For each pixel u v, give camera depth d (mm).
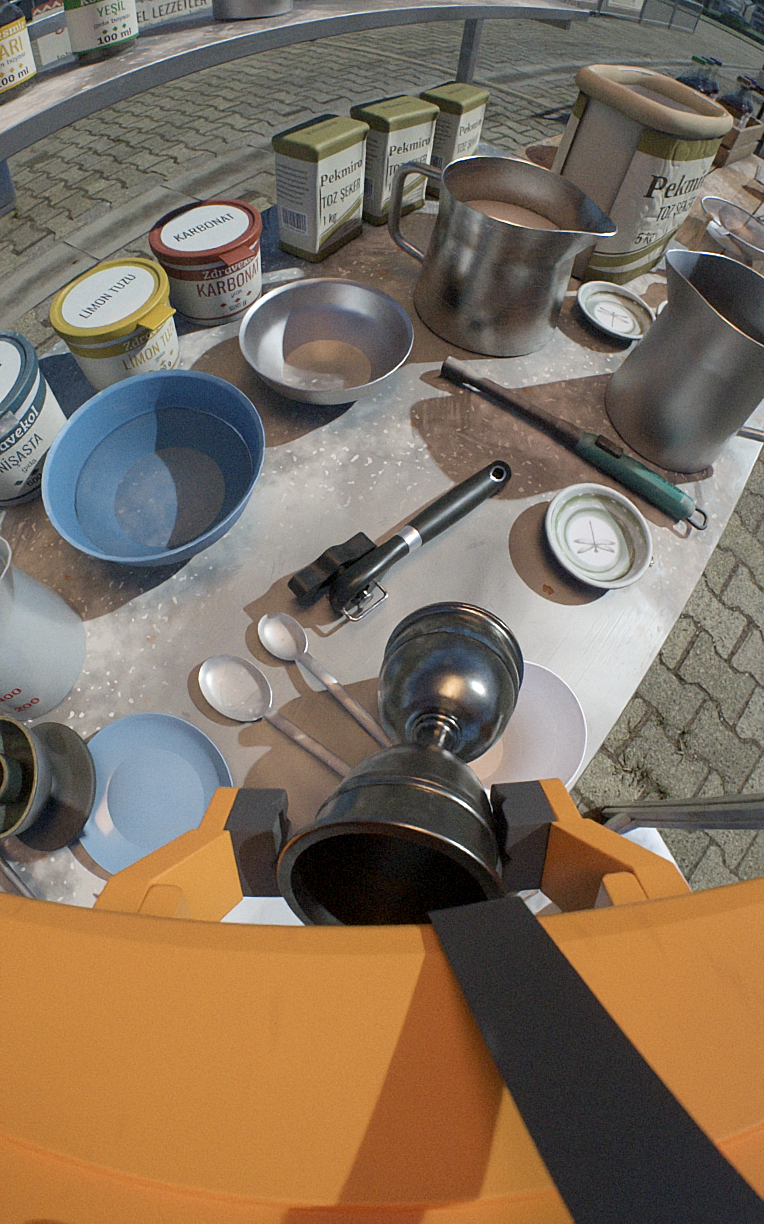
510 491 460
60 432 376
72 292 400
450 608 167
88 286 403
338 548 396
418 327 520
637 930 59
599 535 442
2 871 314
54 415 403
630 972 53
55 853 343
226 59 235
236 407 405
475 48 529
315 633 409
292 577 385
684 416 420
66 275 1626
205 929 64
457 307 473
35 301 1576
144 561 357
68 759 345
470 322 480
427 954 59
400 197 457
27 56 172
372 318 483
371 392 448
